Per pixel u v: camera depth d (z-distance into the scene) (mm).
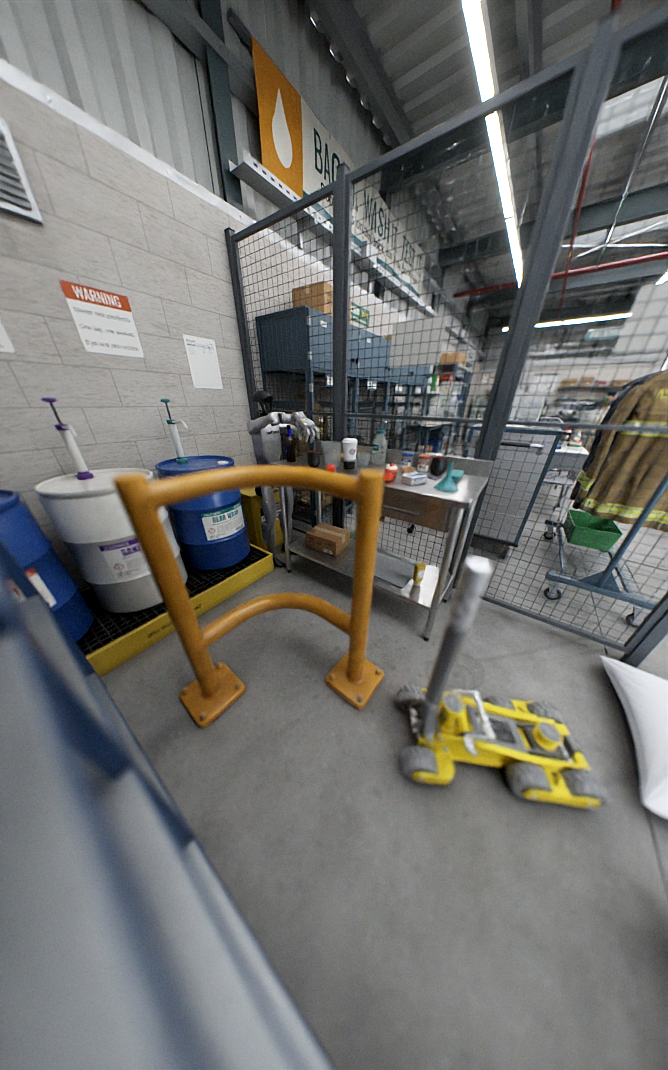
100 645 1331
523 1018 597
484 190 3615
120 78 1347
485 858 805
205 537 1736
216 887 681
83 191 1264
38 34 1149
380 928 696
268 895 741
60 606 1216
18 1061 117
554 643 1530
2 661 293
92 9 1237
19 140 1096
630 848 827
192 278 1712
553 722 1044
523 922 707
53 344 1324
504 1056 562
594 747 1069
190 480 826
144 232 1472
